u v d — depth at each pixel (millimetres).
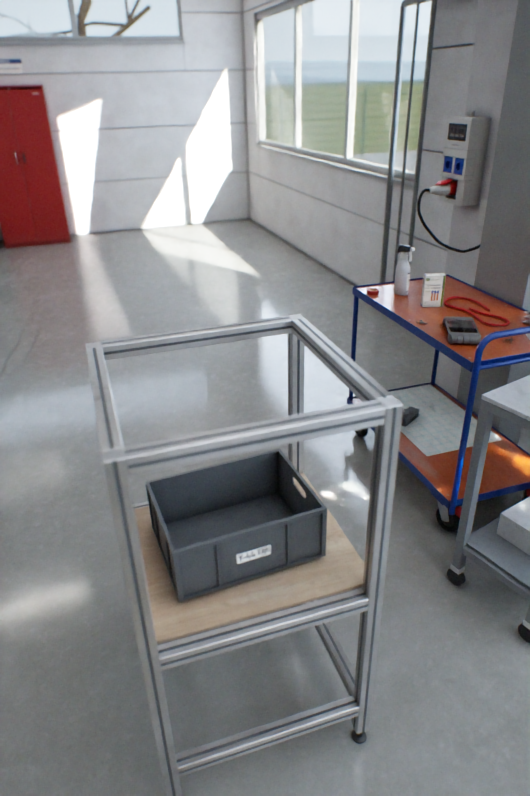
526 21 2269
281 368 4029
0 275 6255
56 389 3828
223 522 1654
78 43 6975
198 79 7551
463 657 1975
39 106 6746
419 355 4165
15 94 6622
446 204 4073
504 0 2550
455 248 2935
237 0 7287
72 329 4785
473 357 2134
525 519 2105
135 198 7969
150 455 1046
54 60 6978
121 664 1983
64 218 7372
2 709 1849
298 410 1767
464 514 2095
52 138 7338
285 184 6977
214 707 1838
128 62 7223
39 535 2571
